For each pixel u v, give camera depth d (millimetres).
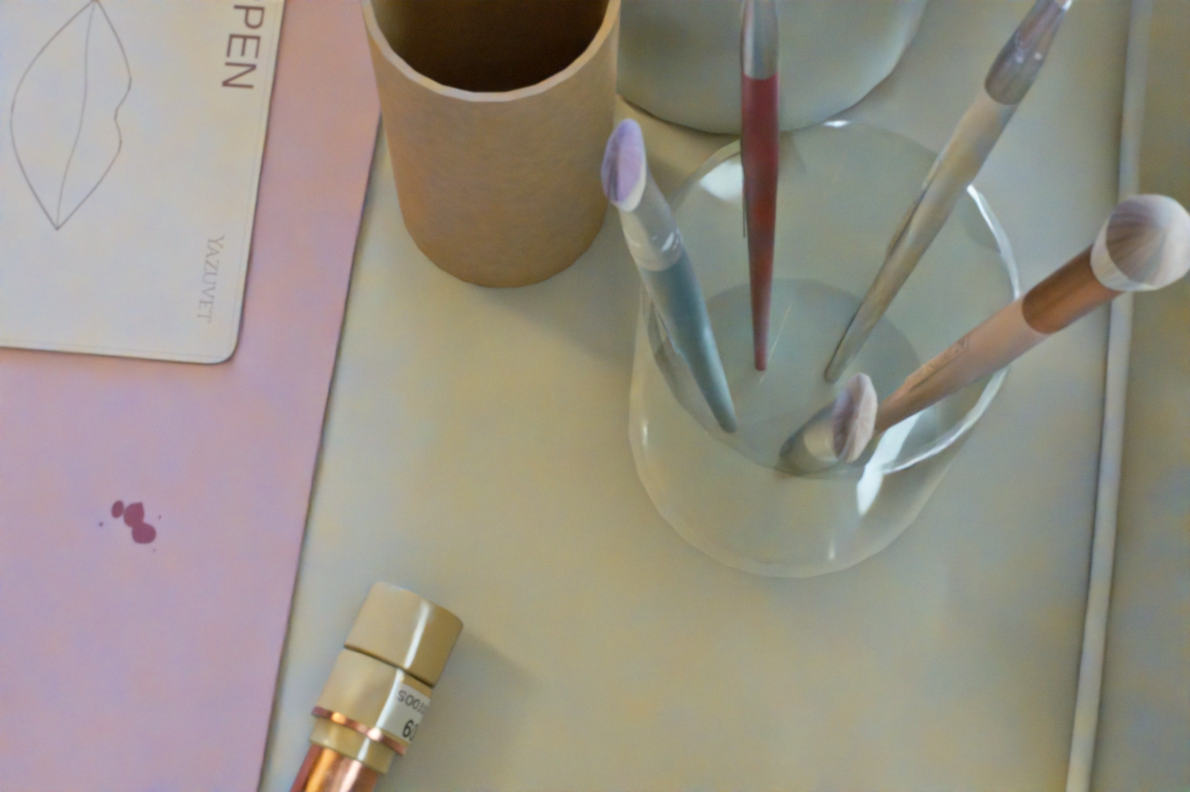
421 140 404
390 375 467
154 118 478
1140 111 467
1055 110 485
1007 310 352
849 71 460
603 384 467
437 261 468
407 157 421
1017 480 463
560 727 448
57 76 480
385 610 436
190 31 483
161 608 451
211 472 459
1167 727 450
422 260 474
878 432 432
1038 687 452
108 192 473
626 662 452
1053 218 478
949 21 490
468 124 388
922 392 397
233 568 454
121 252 470
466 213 431
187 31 483
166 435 461
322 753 431
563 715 449
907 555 459
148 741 444
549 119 391
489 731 448
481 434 464
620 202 309
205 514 457
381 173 479
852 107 484
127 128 477
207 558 454
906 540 459
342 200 475
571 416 465
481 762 446
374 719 430
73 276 468
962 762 447
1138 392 468
